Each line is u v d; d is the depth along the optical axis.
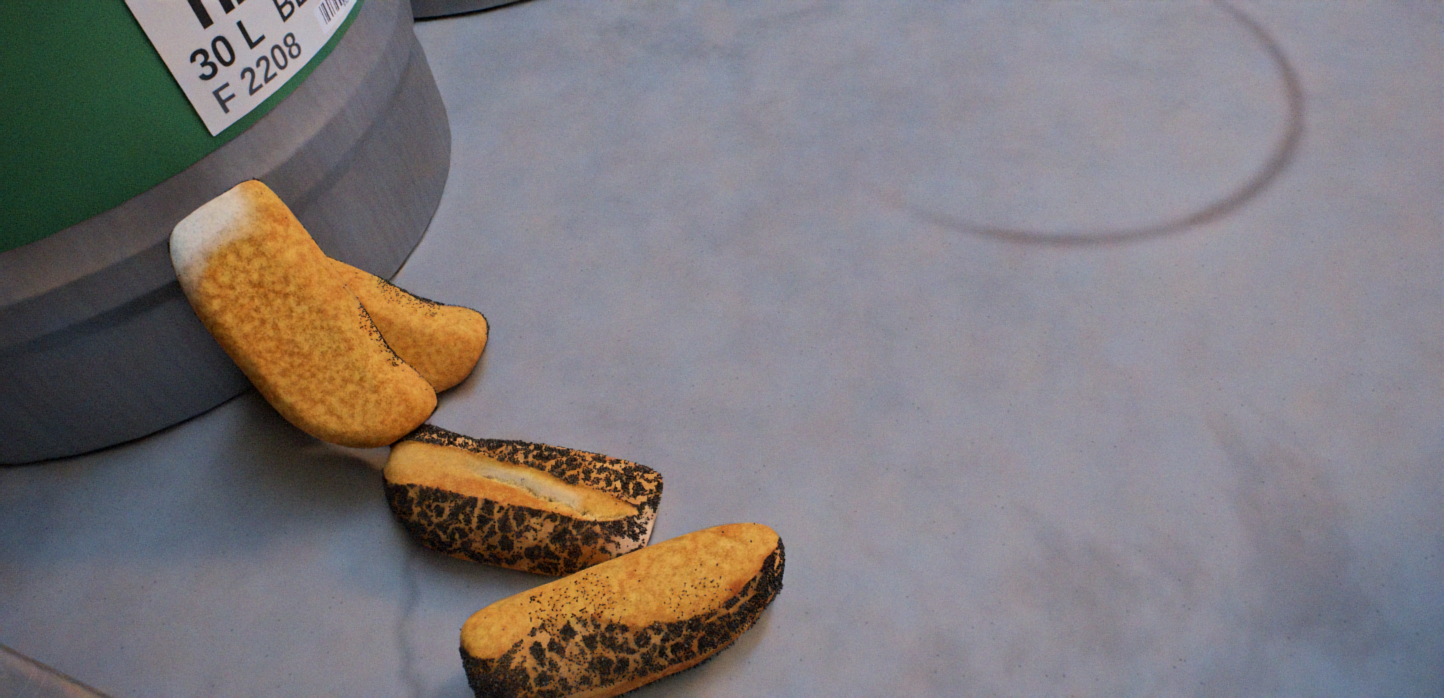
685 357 0.444
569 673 0.309
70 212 0.348
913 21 0.605
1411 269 0.439
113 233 0.362
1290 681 0.327
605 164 0.540
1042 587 0.356
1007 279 0.457
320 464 0.423
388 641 0.366
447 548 0.367
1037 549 0.366
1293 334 0.421
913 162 0.518
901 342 0.438
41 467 0.436
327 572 0.387
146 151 0.353
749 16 0.626
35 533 0.413
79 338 0.387
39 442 0.422
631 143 0.551
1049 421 0.403
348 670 0.360
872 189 0.507
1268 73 0.540
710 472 0.402
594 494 0.360
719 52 0.602
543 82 0.599
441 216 0.524
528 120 0.574
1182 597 0.349
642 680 0.329
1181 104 0.529
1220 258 0.453
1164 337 0.426
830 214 0.497
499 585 0.377
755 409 0.421
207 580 0.390
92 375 0.400
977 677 0.337
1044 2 0.606
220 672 0.364
